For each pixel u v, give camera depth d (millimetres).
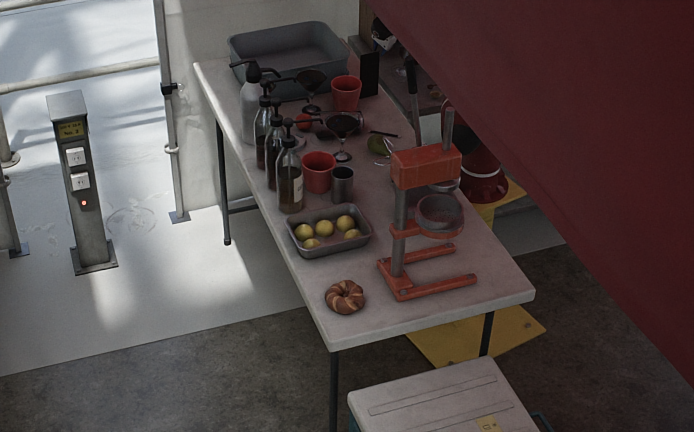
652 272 800
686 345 775
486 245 2704
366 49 3610
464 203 2858
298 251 2698
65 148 3489
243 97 3017
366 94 3328
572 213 912
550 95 913
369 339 2461
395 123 3205
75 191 3625
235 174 4119
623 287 850
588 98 844
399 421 2392
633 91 776
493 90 1023
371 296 2549
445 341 3501
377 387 2482
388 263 2605
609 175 833
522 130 980
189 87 3780
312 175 2848
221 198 3826
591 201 872
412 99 2299
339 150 3085
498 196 3158
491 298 2534
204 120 3905
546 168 948
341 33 3873
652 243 793
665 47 722
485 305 2528
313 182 2868
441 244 2711
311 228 2733
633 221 812
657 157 763
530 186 986
